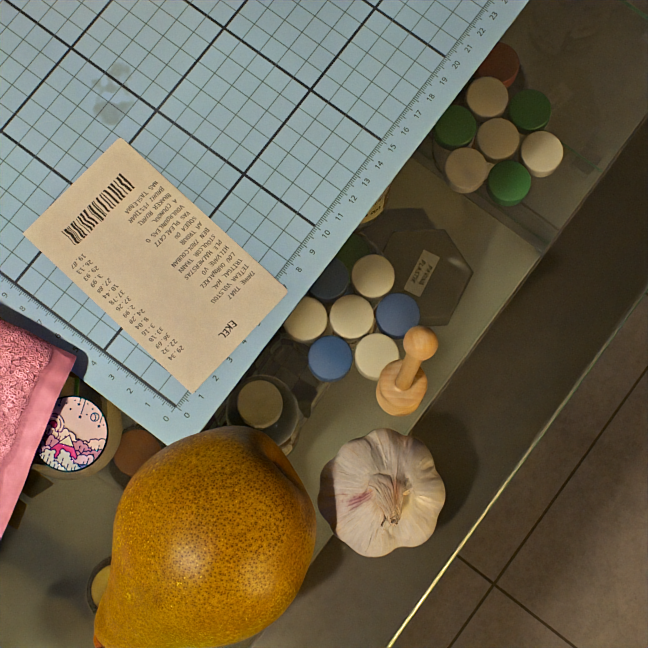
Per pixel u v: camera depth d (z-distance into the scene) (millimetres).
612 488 1543
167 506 474
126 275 564
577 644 1501
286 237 570
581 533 1531
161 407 552
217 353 557
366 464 509
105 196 573
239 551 468
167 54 589
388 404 536
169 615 476
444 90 586
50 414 535
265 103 584
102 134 580
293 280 565
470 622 1506
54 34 591
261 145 579
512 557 1524
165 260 566
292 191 575
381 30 593
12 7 594
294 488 490
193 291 563
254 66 588
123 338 559
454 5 596
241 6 595
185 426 550
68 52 589
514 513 1536
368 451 513
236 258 567
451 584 1516
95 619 515
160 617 479
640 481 1545
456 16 595
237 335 559
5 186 574
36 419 535
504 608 1510
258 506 474
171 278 564
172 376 555
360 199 574
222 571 467
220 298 562
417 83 587
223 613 473
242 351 558
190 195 574
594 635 1504
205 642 487
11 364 536
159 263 566
